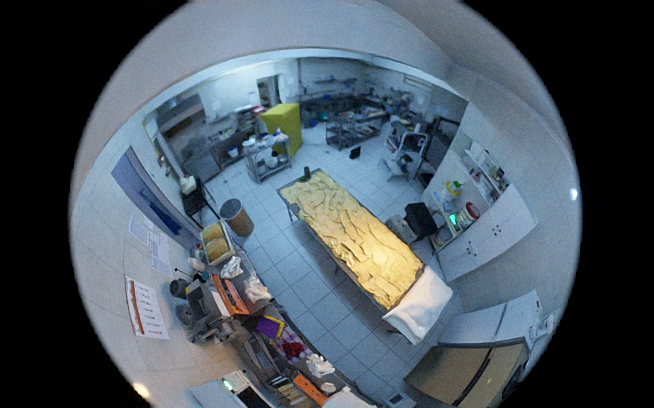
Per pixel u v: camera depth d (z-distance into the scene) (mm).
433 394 646
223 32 200
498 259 1317
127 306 285
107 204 351
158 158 1570
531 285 594
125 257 467
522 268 834
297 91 4053
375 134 5016
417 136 2834
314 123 5052
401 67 2406
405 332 1233
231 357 979
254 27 253
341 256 1701
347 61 4078
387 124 5575
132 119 682
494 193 1372
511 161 951
